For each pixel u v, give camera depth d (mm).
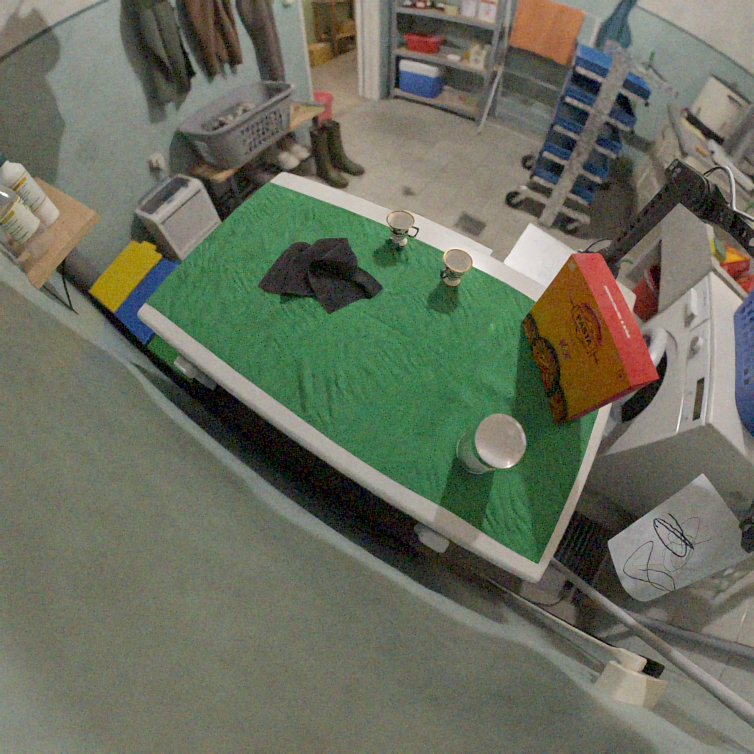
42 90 550
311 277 635
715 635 446
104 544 111
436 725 114
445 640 276
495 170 2046
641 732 129
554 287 480
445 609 423
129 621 82
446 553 1213
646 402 1172
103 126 909
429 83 2177
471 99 2240
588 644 703
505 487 507
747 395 492
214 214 1561
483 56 1755
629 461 892
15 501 80
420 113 2367
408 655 200
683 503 351
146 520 163
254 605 159
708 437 558
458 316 621
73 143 835
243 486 438
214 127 1345
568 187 1500
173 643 88
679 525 329
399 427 547
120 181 1173
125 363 630
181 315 635
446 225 1821
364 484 519
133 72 836
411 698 136
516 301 633
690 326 749
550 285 490
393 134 2215
